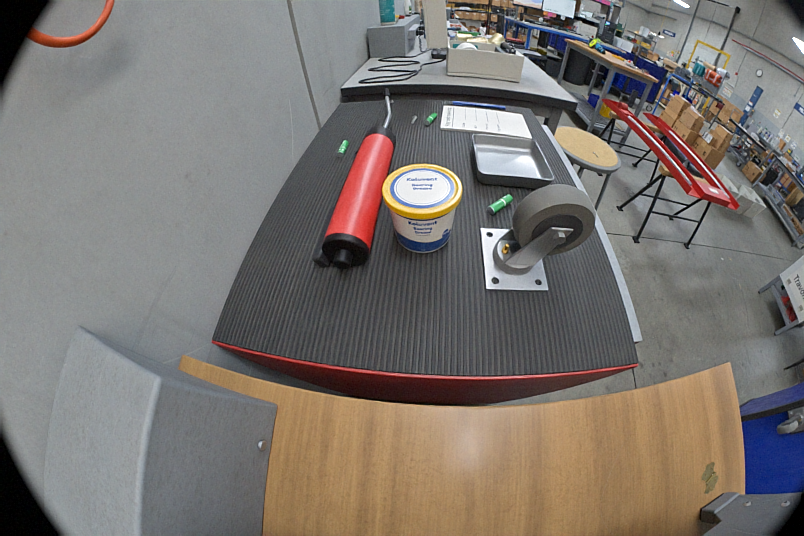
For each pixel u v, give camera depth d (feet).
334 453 0.579
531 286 1.004
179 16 0.438
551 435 0.587
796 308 2.062
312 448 0.583
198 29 0.555
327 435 0.609
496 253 1.058
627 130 6.553
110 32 0.220
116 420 0.207
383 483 0.535
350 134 1.767
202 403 0.360
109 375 0.250
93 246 0.382
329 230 0.975
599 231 1.324
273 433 0.598
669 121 7.127
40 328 0.187
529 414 0.631
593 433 0.570
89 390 0.219
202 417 0.351
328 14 1.584
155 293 0.637
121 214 0.479
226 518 0.309
